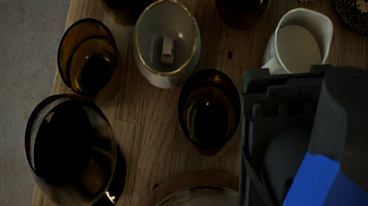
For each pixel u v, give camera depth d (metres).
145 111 0.774
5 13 1.768
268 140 0.427
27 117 1.711
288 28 0.752
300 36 0.750
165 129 0.769
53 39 1.748
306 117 0.423
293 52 0.747
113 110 0.775
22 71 1.735
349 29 0.784
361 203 0.301
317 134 0.330
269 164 0.418
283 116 0.420
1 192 1.676
